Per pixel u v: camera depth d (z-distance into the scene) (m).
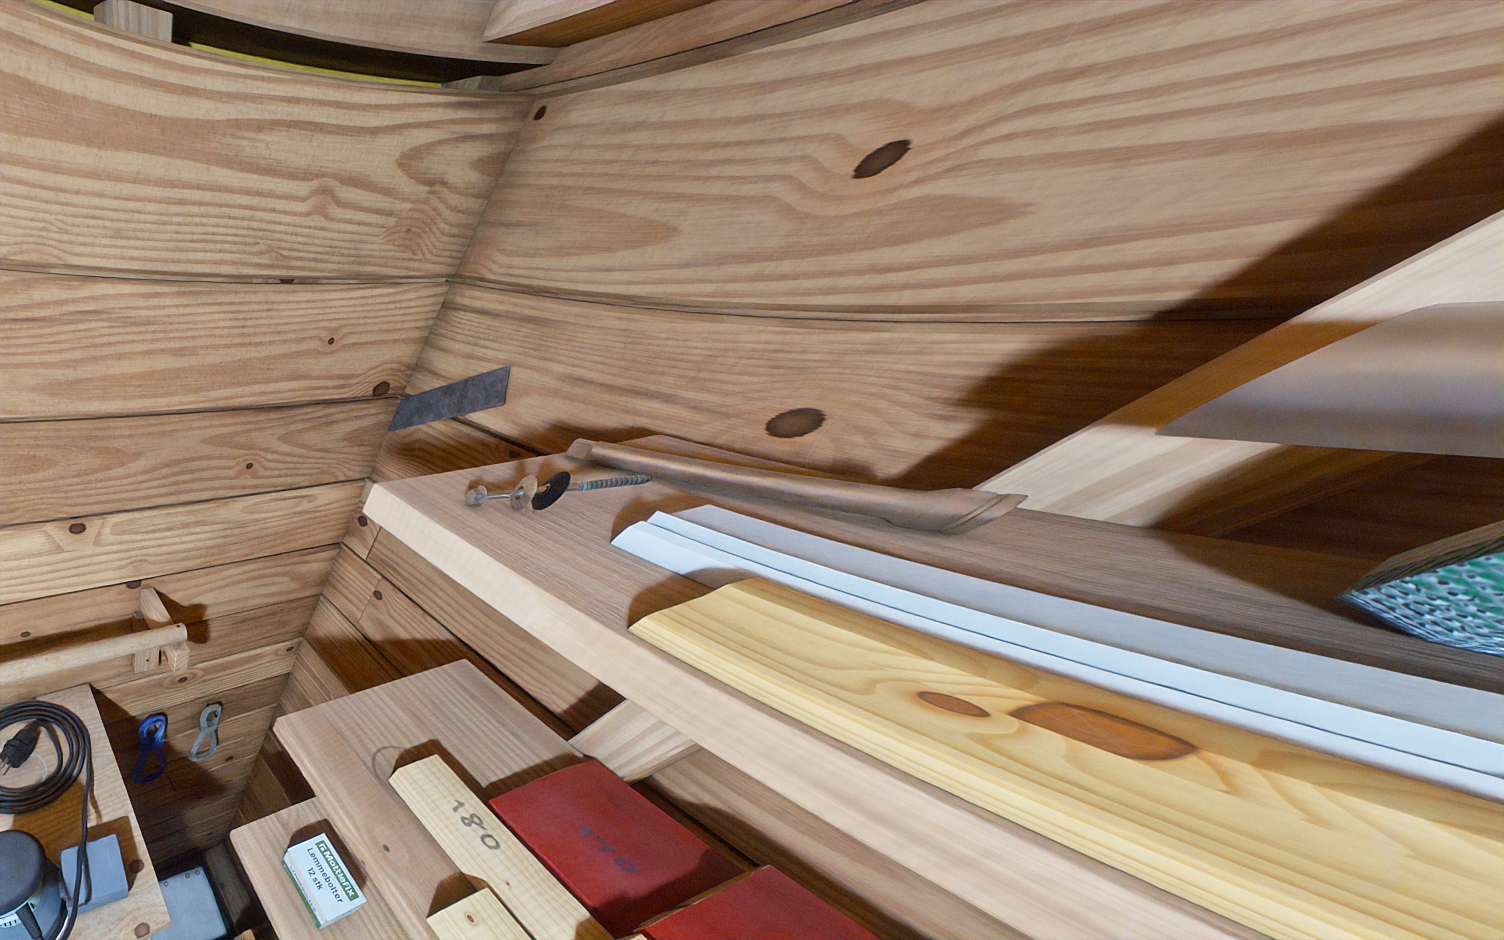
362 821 0.402
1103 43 0.329
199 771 1.309
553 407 0.522
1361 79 0.299
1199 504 0.272
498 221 0.544
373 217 0.508
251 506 0.708
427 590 0.709
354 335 0.586
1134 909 0.140
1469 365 0.203
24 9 0.346
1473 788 0.158
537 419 0.537
